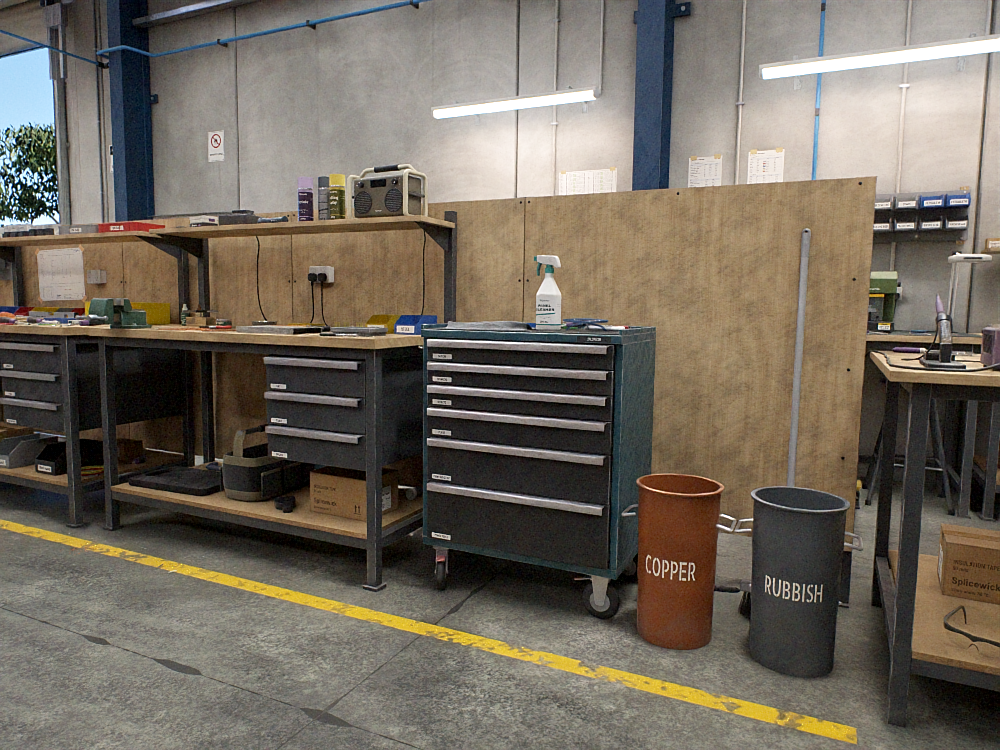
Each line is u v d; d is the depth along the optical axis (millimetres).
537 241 2749
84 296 3975
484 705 1766
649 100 4320
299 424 2555
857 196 2255
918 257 4026
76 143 7145
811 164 4227
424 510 2489
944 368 1651
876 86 4046
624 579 2567
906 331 4047
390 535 2535
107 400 3018
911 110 3981
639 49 4321
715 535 2071
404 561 2749
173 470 3217
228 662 1960
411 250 3004
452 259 2829
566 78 4846
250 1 5956
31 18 7191
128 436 3912
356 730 1655
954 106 3892
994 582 1944
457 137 5250
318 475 2693
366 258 3110
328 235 3191
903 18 3961
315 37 5739
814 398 2360
